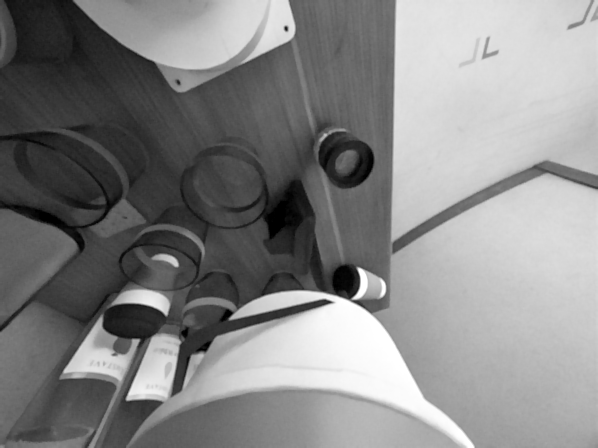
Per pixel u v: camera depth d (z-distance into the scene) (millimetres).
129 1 87
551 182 1308
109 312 227
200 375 53
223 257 338
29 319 326
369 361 53
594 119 1290
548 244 1094
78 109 193
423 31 879
